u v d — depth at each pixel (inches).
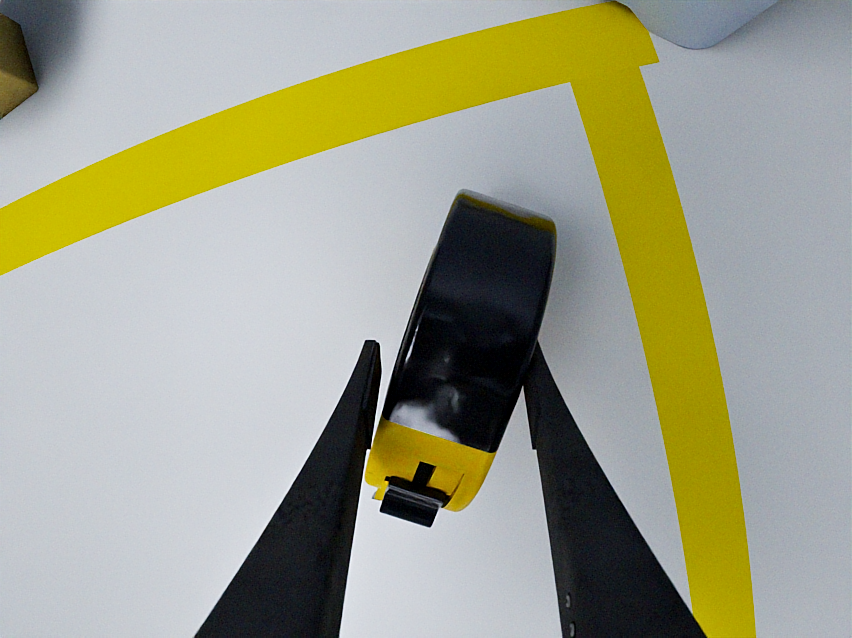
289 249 10.58
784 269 10.34
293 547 4.47
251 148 10.48
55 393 10.89
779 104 10.15
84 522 11.05
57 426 10.94
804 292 10.36
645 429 10.60
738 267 10.37
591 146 10.32
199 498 10.92
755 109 10.17
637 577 4.10
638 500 10.68
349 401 6.19
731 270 10.38
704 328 10.45
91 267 10.71
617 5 10.12
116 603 11.15
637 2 9.21
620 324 10.50
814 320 10.38
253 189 10.54
